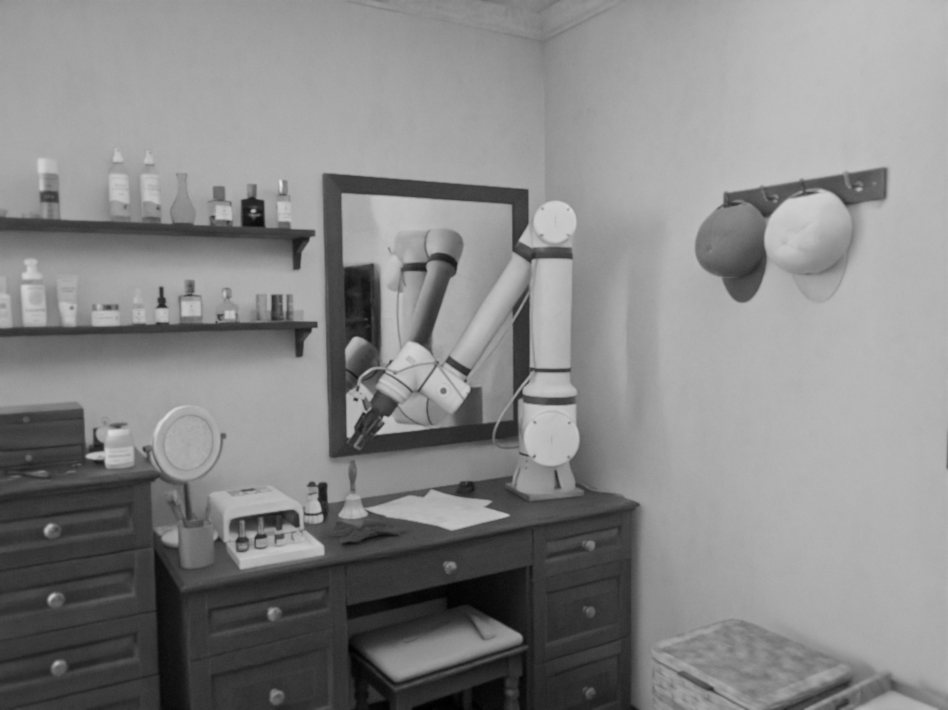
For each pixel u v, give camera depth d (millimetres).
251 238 2230
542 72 2717
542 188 2743
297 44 2269
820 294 1830
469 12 2529
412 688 1969
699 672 1679
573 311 2643
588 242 2558
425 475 2562
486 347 2388
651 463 2352
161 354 2121
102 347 2045
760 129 1962
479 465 2669
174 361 2140
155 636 1767
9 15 1901
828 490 1843
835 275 1791
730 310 2069
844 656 1827
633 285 2384
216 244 2181
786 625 1962
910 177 1644
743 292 2018
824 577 1863
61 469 1757
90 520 1686
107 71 2017
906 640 1697
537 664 2211
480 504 2333
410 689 1953
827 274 1803
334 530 2075
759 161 1969
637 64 2326
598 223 2511
